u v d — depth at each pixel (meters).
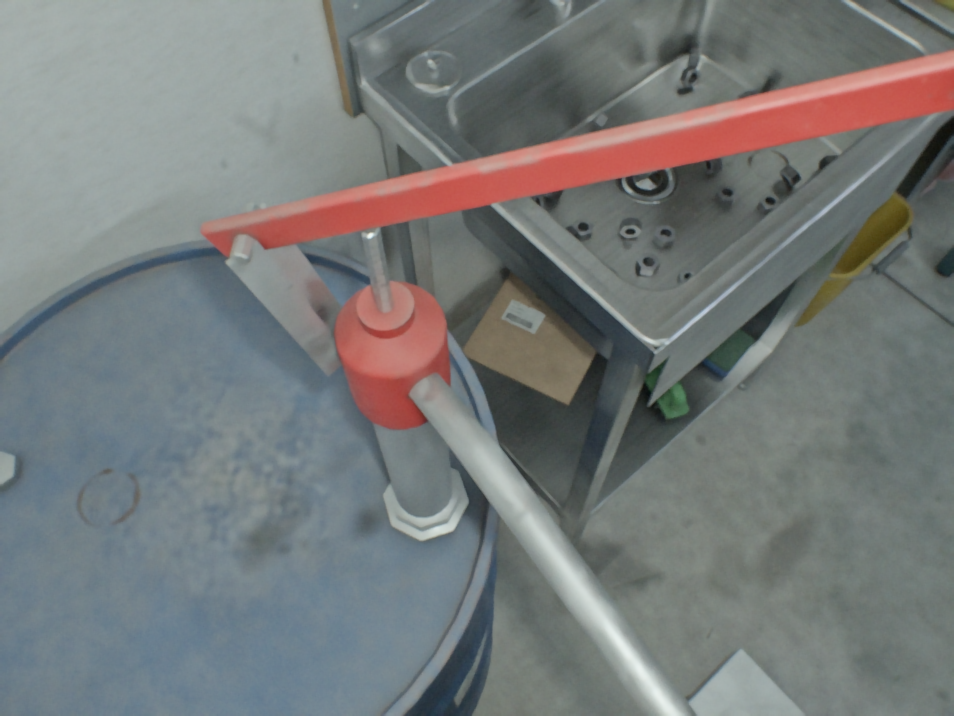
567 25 1.015
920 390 1.760
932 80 0.275
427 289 1.343
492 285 1.706
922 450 1.695
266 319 0.853
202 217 0.990
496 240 1.038
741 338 1.560
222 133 0.919
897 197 1.682
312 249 0.877
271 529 0.746
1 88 0.713
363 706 0.676
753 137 0.305
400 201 0.355
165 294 0.870
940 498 1.646
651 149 0.315
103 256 0.926
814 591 1.561
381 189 0.351
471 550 0.737
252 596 0.718
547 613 1.547
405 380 0.456
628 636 0.368
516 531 0.404
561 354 1.578
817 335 1.827
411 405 0.487
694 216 1.108
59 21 0.706
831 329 1.834
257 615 0.710
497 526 0.733
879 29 1.014
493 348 1.586
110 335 0.846
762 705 0.641
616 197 1.125
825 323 1.841
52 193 0.822
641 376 0.926
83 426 0.797
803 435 1.713
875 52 1.035
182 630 0.705
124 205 0.895
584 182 0.335
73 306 0.864
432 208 0.358
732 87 1.221
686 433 1.718
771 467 1.681
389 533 0.744
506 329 1.606
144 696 0.681
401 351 0.447
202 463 0.777
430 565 0.731
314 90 0.970
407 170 1.071
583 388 1.549
